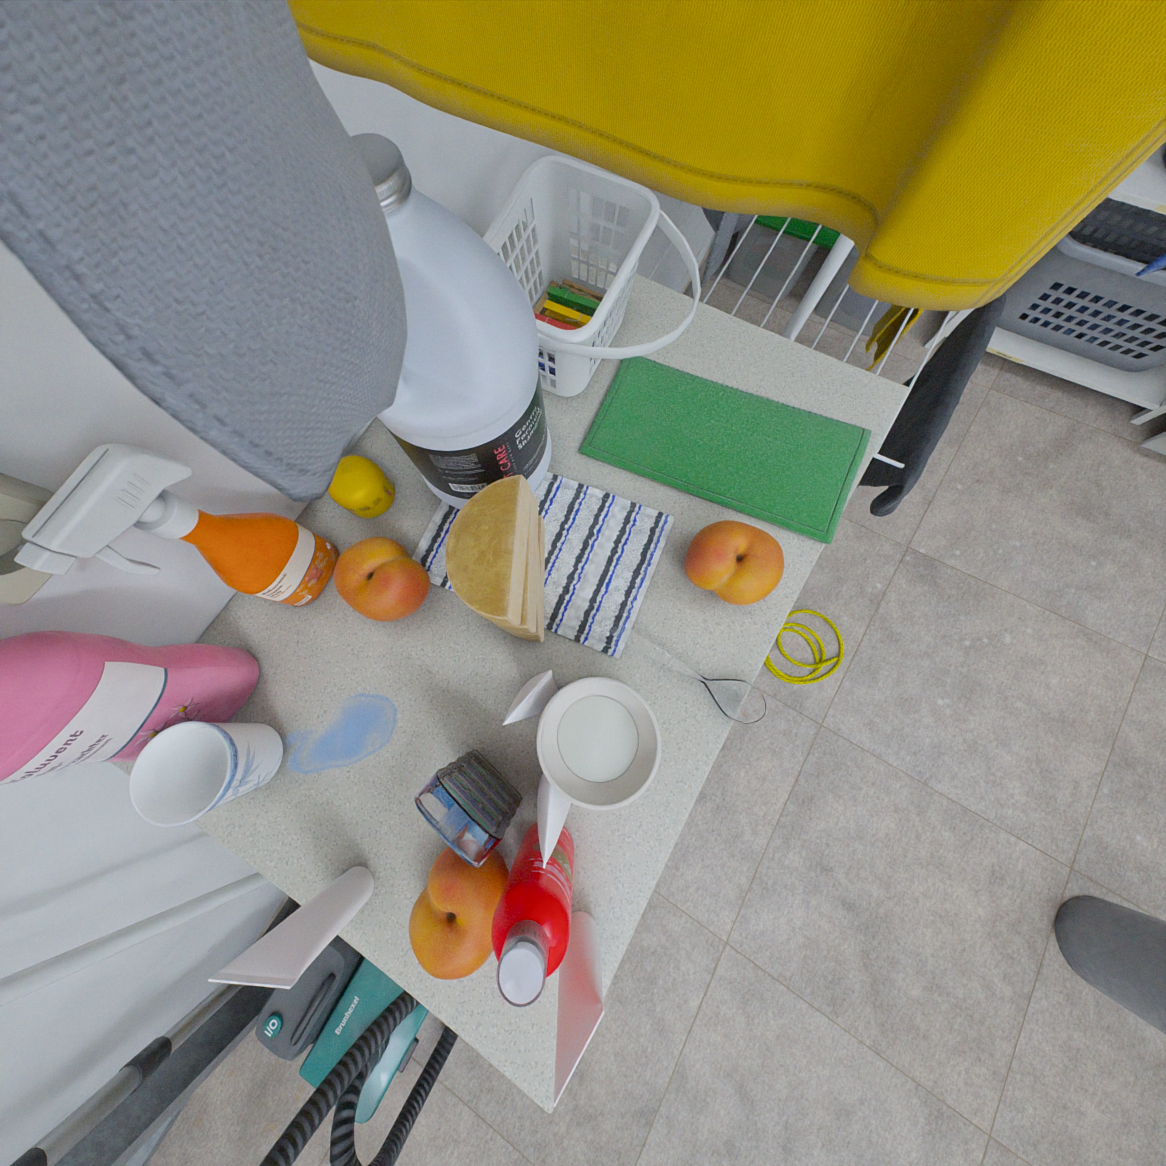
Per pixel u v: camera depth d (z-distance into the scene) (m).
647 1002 1.137
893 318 0.943
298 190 0.061
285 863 0.434
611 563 0.484
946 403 0.845
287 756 0.456
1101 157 0.125
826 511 0.485
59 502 0.280
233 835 0.442
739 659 0.458
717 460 0.506
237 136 0.053
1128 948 1.004
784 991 1.132
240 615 0.493
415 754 0.451
